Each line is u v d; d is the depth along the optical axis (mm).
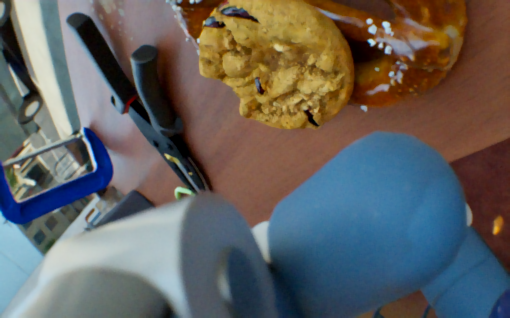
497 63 107
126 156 537
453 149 153
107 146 576
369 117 175
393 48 105
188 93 268
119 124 438
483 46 106
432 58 97
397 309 3272
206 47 143
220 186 374
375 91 136
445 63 97
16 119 6079
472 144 143
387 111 164
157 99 275
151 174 518
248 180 320
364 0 127
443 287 55
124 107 322
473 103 128
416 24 98
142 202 676
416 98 129
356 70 144
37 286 1344
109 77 293
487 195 1471
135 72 242
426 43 95
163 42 235
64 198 529
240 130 263
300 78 135
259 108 163
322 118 149
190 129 314
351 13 120
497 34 98
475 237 57
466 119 136
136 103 324
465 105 131
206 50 144
